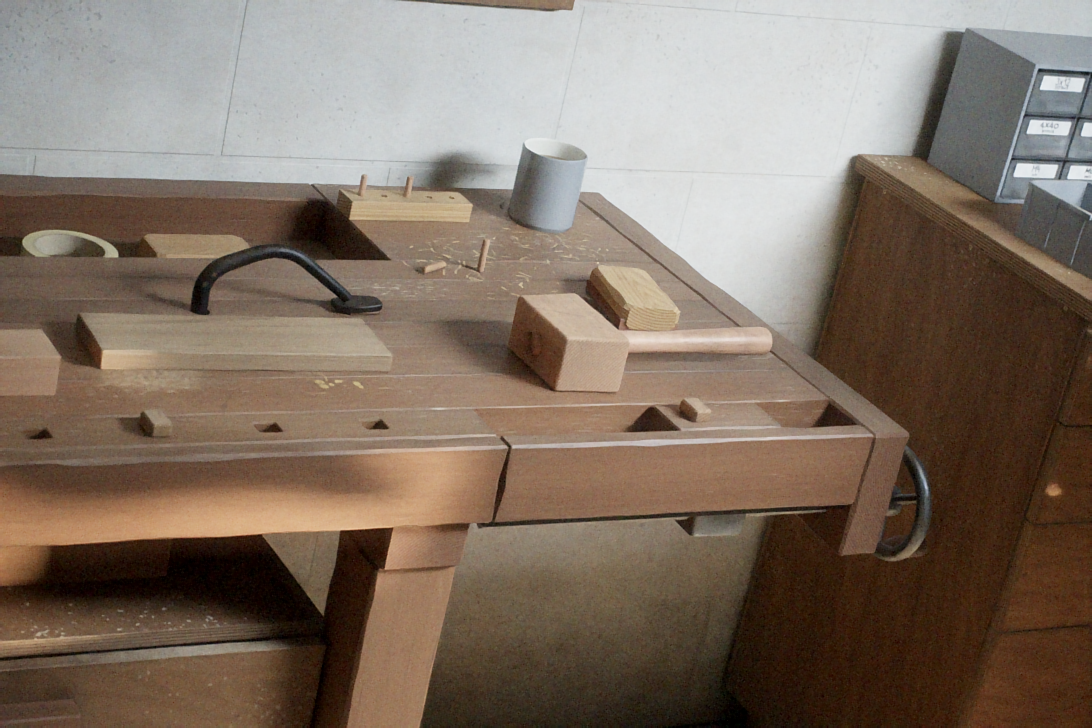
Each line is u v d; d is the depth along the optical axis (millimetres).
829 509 2512
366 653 2326
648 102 3045
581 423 2396
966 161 3189
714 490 2404
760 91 3121
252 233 2772
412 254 2686
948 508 3097
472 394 2352
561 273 2731
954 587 3089
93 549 2329
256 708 2358
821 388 2566
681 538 3412
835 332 3304
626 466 2335
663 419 2406
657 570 3418
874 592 3235
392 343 2431
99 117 2699
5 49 2611
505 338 2509
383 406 2281
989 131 3148
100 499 2069
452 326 2509
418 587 2319
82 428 2101
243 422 2182
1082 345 2881
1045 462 2941
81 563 2330
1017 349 2977
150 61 2698
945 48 3235
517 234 2824
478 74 2908
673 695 3547
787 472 2441
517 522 2319
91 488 2060
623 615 3426
